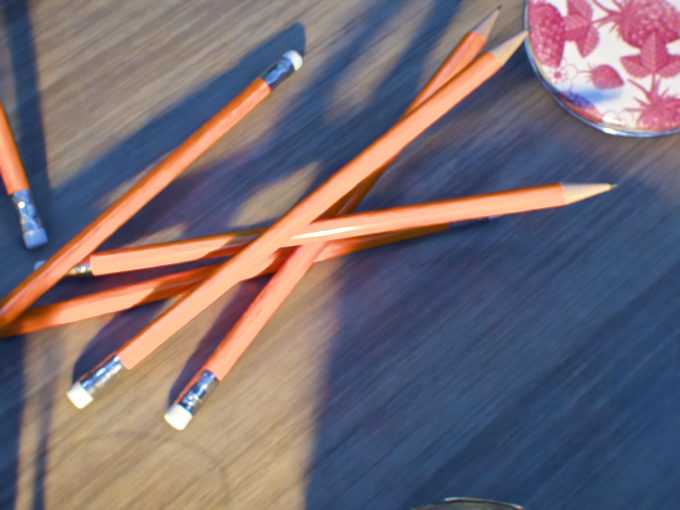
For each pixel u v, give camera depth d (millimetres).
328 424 402
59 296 426
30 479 393
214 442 399
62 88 470
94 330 419
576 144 456
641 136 455
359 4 490
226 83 471
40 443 399
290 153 455
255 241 407
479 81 415
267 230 408
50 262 413
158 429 401
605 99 446
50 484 393
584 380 409
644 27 446
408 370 411
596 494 389
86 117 464
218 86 470
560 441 398
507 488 391
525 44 462
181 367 412
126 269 422
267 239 406
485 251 433
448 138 458
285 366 412
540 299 424
